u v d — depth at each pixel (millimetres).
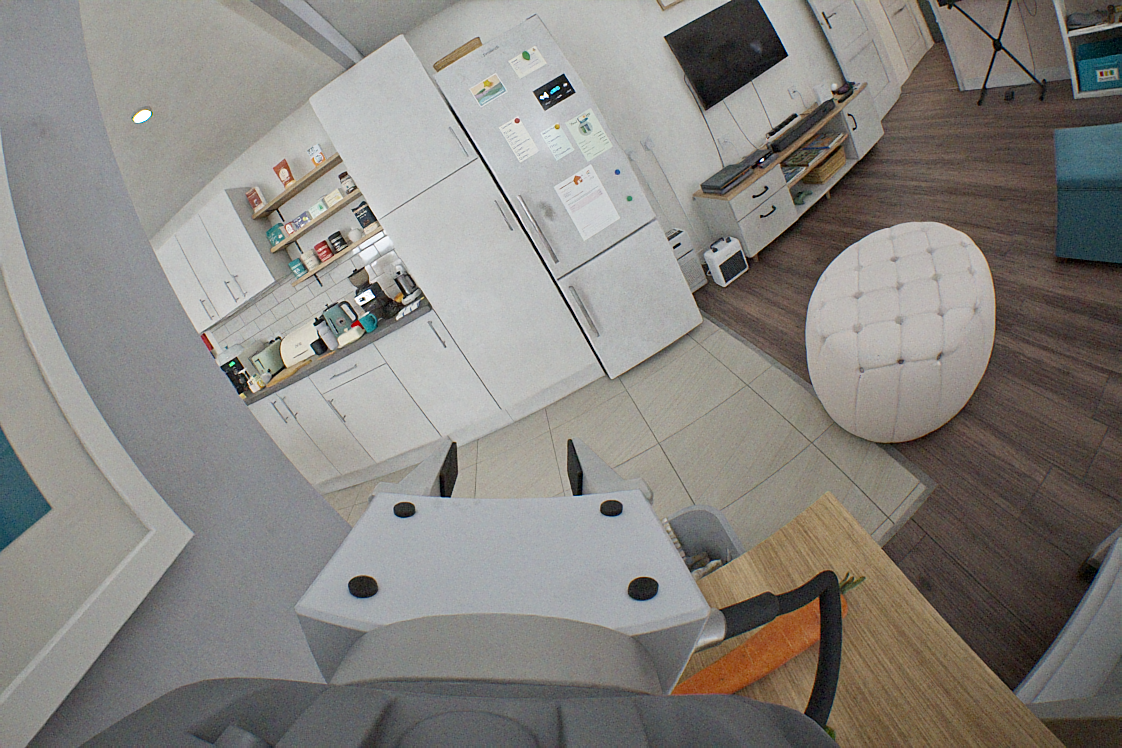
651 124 2309
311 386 2039
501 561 62
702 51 2125
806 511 235
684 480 1055
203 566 141
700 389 1419
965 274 415
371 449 2063
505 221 1820
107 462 120
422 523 79
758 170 1877
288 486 252
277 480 247
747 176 1897
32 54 174
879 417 545
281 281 2588
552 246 1774
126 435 157
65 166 197
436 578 57
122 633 58
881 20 1969
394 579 57
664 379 1638
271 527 210
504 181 1757
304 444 2099
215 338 2695
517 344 1924
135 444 159
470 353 1946
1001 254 432
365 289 2209
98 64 917
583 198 1740
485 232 1872
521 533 73
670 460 1182
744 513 772
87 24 742
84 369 153
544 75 1691
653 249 1743
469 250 1887
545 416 1938
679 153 2315
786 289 1550
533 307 1897
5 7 136
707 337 1697
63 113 205
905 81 1994
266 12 1065
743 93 2228
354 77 1830
